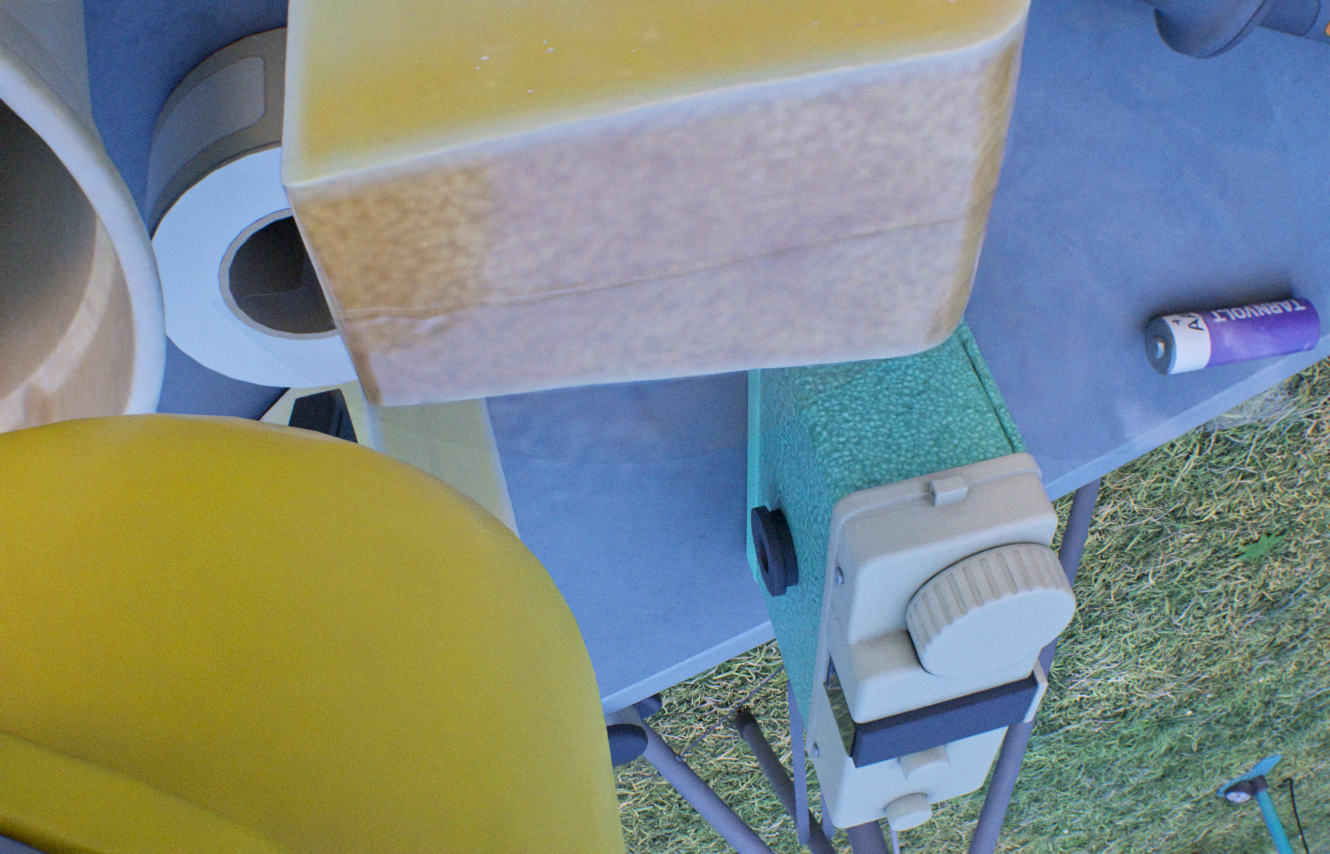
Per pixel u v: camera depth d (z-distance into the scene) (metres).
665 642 0.384
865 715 0.257
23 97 0.101
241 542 0.070
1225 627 2.141
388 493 0.082
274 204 0.187
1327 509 1.870
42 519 0.069
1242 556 1.914
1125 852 3.146
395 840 0.054
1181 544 1.827
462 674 0.069
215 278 0.195
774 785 1.692
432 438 0.234
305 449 0.083
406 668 0.067
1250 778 2.966
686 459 0.315
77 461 0.076
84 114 0.120
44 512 0.070
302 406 0.114
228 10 0.191
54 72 0.114
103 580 0.064
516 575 0.084
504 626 0.077
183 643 0.061
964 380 0.252
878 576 0.232
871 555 0.229
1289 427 1.619
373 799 0.056
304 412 0.113
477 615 0.075
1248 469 1.688
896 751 0.270
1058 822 2.746
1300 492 1.804
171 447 0.078
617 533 0.332
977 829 1.272
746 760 2.022
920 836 2.586
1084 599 1.873
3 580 0.063
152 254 0.121
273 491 0.076
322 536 0.074
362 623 0.068
